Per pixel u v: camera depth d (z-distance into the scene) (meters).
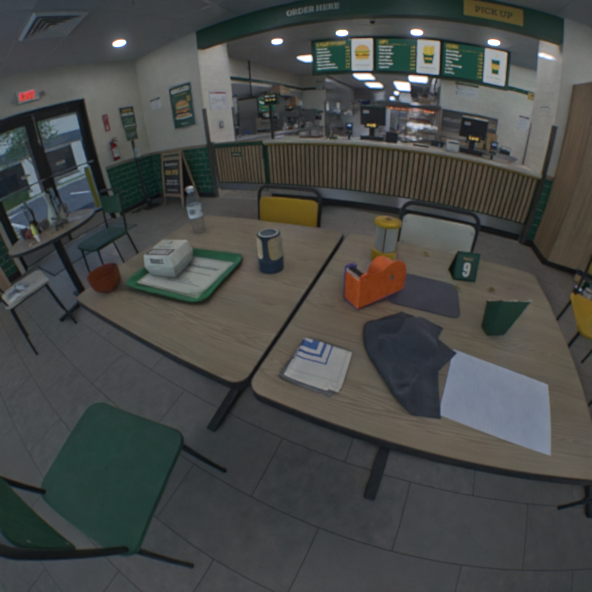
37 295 2.141
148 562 0.615
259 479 0.934
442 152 2.429
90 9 1.157
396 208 3.158
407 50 2.959
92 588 0.464
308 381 0.478
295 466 0.976
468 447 0.343
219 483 0.916
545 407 0.361
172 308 0.680
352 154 2.949
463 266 0.704
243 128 5.214
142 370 1.401
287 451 1.033
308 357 0.522
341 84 8.261
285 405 0.447
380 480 0.866
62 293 2.133
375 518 0.772
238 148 3.508
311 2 1.889
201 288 0.743
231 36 2.440
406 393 0.424
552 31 1.023
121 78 3.016
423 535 0.684
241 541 0.726
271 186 1.308
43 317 1.831
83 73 2.420
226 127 3.831
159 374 1.381
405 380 0.461
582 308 0.948
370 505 0.817
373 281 0.609
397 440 0.376
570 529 0.478
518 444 0.322
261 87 5.467
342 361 0.510
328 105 7.601
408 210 3.100
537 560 0.447
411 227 1.110
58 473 0.511
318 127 7.334
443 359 0.496
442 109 3.810
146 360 1.464
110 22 1.549
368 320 0.609
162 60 2.933
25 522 0.249
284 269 0.807
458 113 3.830
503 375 0.442
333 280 0.748
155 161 4.248
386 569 0.605
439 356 0.504
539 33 1.120
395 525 0.737
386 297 0.675
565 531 0.483
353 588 0.565
